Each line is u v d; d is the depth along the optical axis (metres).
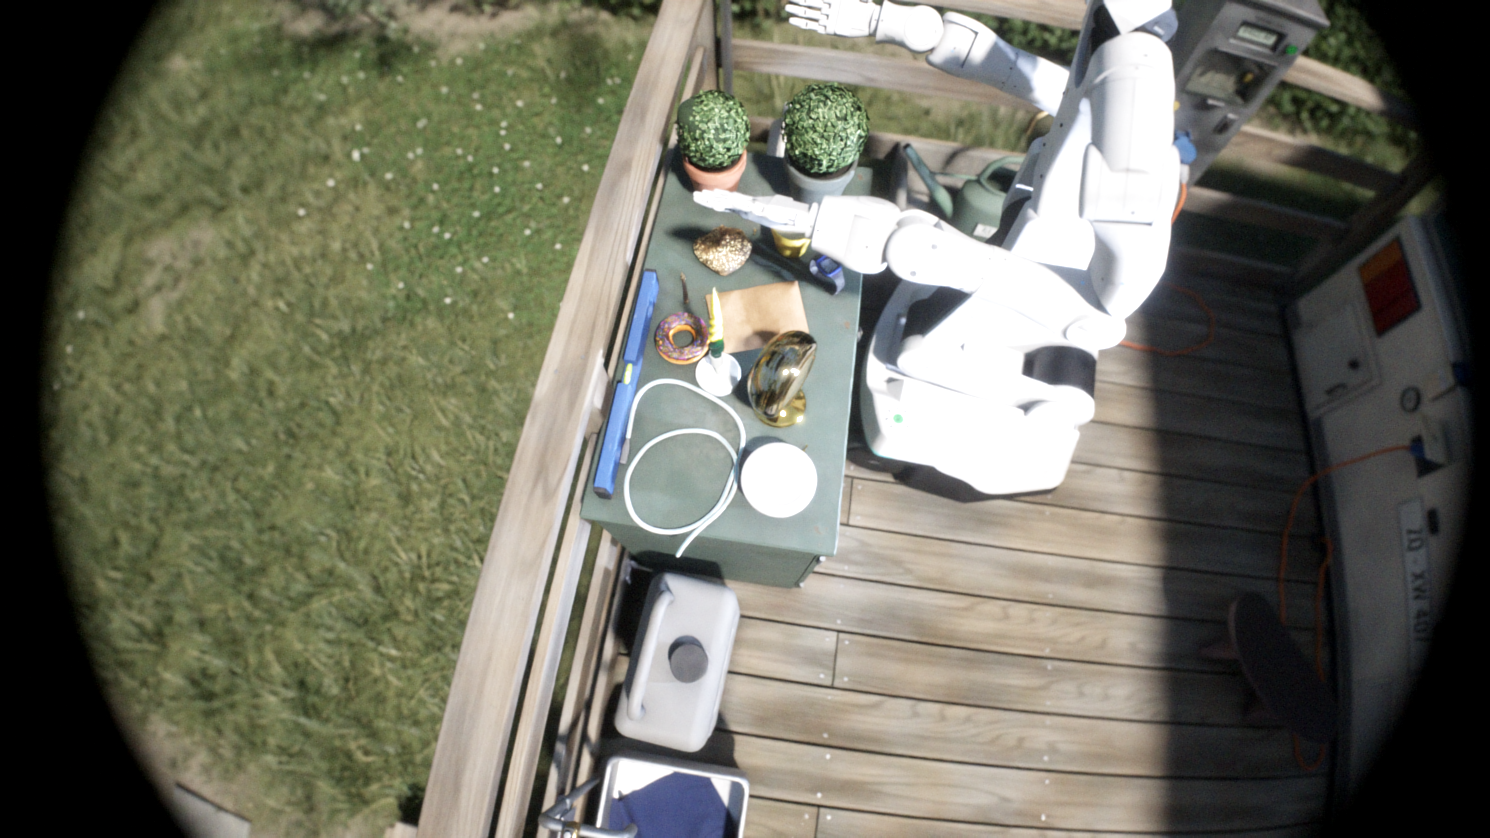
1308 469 1.906
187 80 3.148
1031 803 1.538
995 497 1.778
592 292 1.065
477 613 0.860
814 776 1.564
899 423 1.541
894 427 1.537
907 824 1.520
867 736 1.603
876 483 1.871
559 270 2.703
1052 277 0.900
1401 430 1.569
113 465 2.362
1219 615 1.727
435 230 2.723
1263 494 1.873
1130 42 0.702
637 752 1.458
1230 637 1.528
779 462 1.056
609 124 3.010
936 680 1.659
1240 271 2.143
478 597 0.868
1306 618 1.719
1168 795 1.538
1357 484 1.719
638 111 1.230
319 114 3.077
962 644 1.697
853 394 1.981
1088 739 1.599
